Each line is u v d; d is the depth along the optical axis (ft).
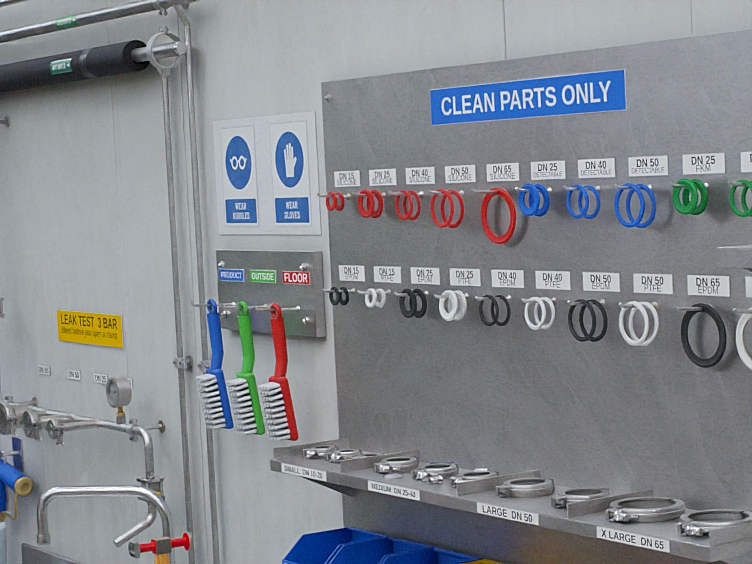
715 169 8.758
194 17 12.993
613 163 9.351
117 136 14.124
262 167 12.359
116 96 14.089
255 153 12.421
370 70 11.230
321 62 11.677
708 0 8.826
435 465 10.453
